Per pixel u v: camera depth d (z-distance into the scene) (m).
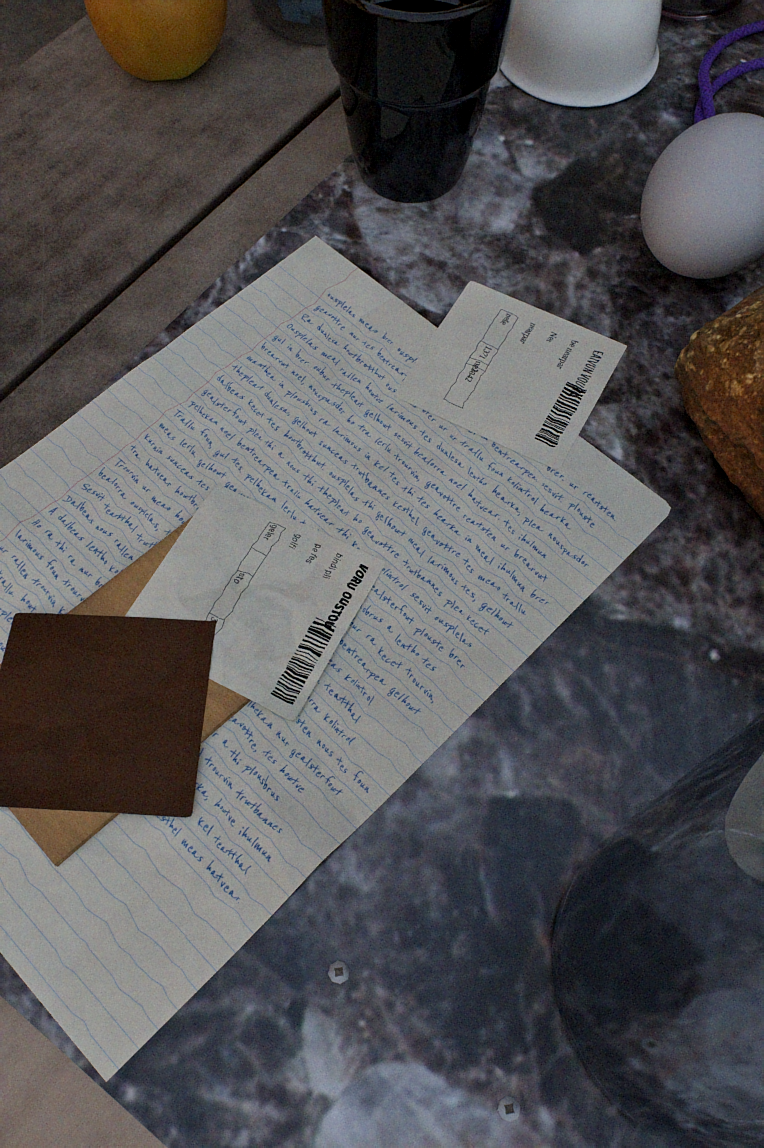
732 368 0.373
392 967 0.330
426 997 0.326
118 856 0.344
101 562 0.392
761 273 0.455
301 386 0.427
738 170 0.400
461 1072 0.317
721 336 0.379
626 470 0.411
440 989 0.327
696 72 0.512
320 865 0.344
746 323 0.372
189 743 0.357
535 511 0.402
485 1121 0.311
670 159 0.416
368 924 0.336
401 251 0.460
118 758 0.354
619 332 0.441
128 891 0.339
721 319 0.382
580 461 0.412
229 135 0.493
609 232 0.466
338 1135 0.309
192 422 0.419
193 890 0.340
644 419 0.421
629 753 0.361
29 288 0.452
